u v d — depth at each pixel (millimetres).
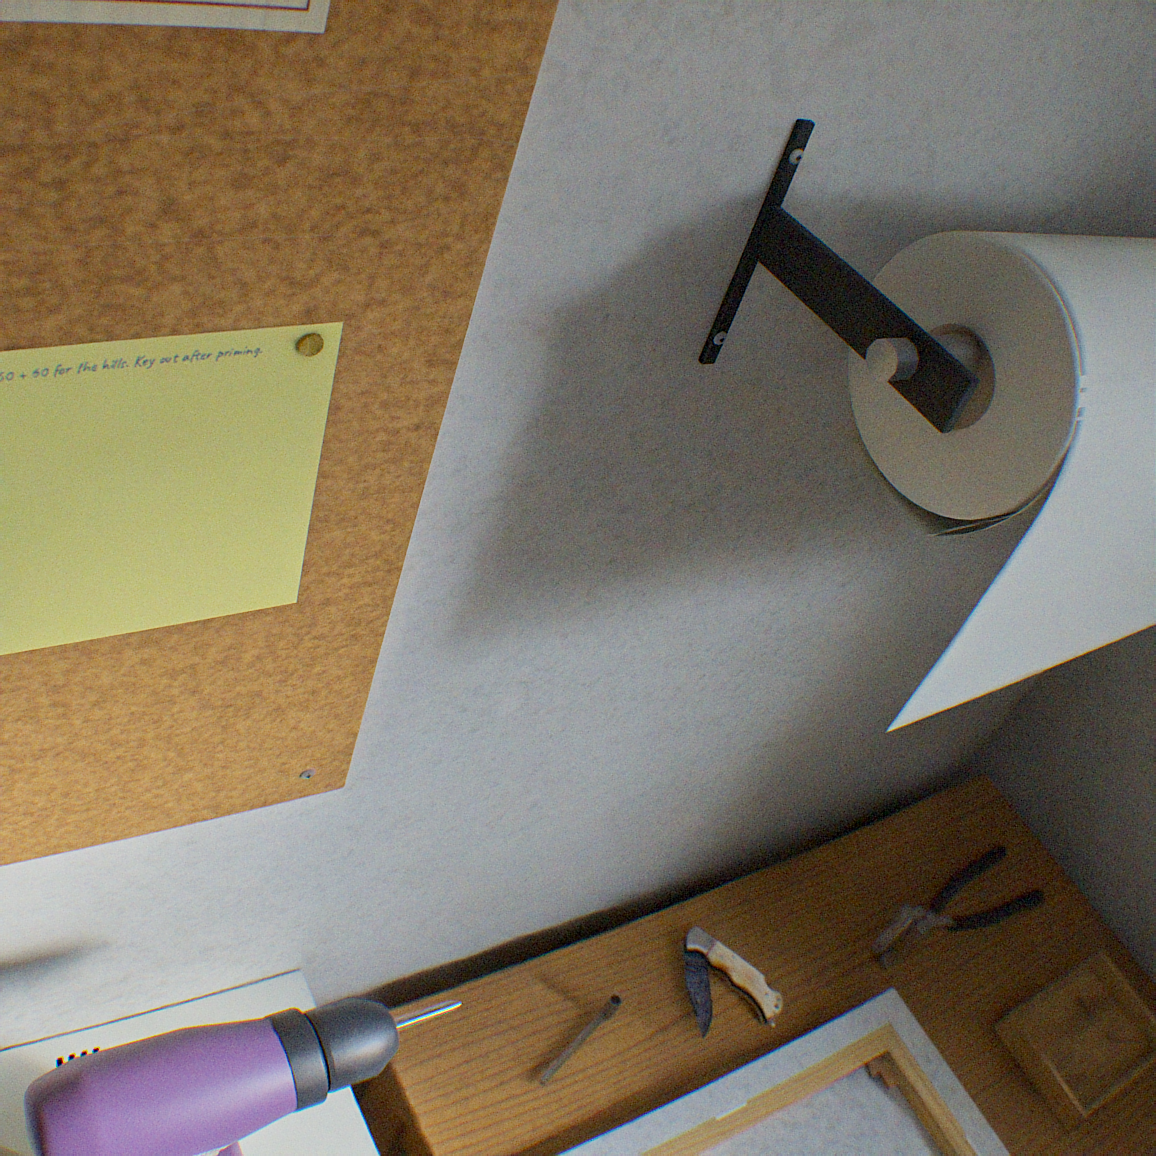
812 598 722
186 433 384
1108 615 537
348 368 399
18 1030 647
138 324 347
